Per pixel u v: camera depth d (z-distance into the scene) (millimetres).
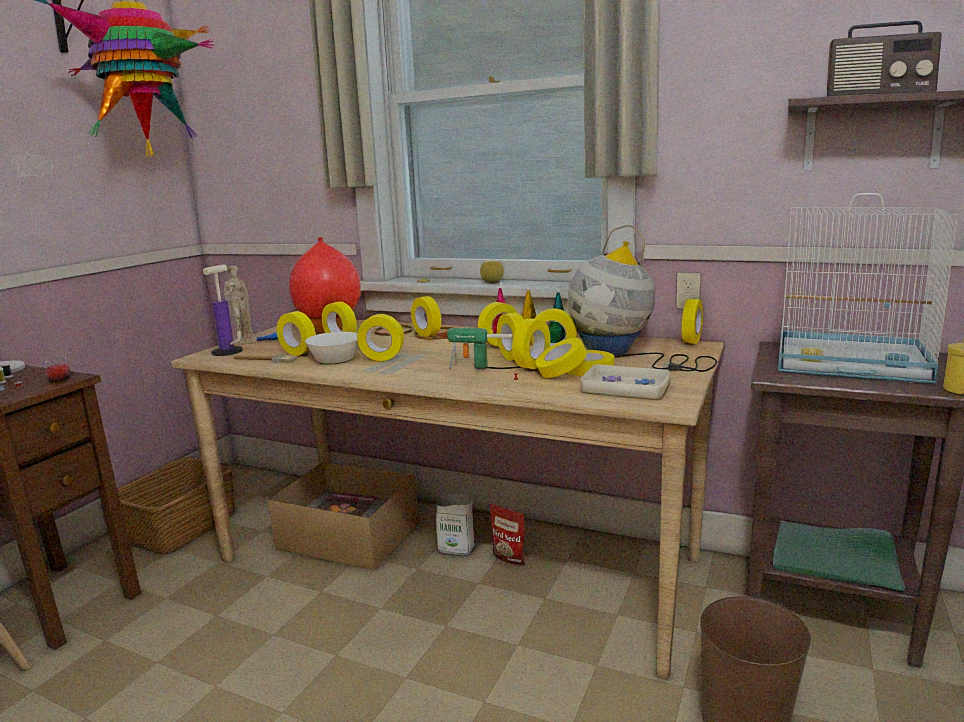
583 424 1591
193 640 1900
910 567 1756
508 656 1796
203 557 2336
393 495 2321
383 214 2463
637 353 1922
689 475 2219
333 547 2266
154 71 2048
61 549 2268
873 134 1740
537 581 2127
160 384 2718
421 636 1891
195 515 2449
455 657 1801
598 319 1825
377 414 1846
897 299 1649
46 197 2218
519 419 1660
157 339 2688
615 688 1663
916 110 1684
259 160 2608
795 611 1912
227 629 1946
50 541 2229
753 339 2016
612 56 1906
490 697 1653
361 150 2332
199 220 2826
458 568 2218
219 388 2082
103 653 1849
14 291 2145
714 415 2129
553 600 2028
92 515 2454
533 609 1990
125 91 2041
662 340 2071
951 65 1624
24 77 2108
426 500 2697
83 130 2318
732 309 2018
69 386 1839
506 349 1929
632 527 2344
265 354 2113
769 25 1772
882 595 1665
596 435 1585
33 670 1780
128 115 2478
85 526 2429
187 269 2800
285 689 1702
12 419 1722
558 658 1779
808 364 1644
